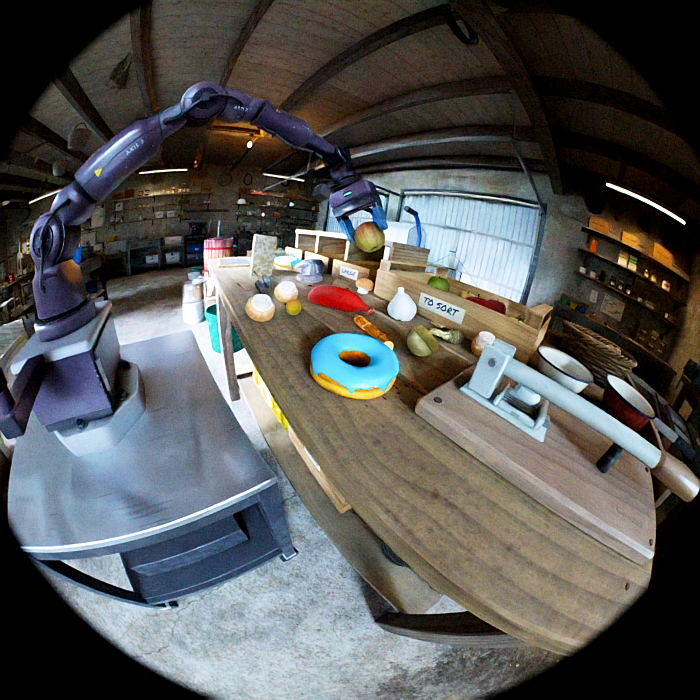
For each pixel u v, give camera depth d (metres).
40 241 0.075
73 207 0.107
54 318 0.127
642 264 1.102
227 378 1.123
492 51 0.372
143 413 0.278
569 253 2.028
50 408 0.107
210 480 0.224
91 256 1.542
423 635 0.136
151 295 2.586
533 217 2.366
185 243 4.300
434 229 3.795
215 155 3.526
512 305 0.553
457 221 3.401
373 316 0.451
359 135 2.803
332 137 2.976
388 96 1.585
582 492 0.086
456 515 0.111
